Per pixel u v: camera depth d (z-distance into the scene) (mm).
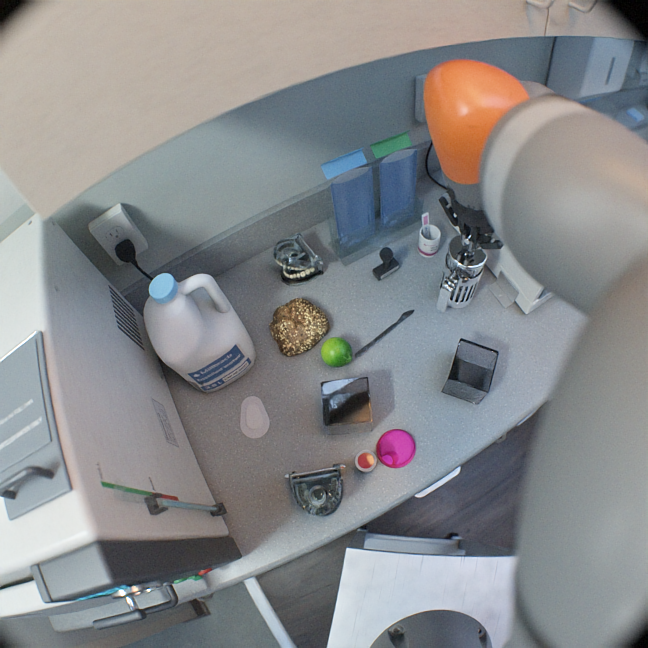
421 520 1420
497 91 300
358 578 616
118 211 616
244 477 705
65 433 336
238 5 194
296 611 1317
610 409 74
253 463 714
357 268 858
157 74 212
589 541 68
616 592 56
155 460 519
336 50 258
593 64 640
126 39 177
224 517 676
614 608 55
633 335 75
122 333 646
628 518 59
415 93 726
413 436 698
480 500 1415
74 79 180
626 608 52
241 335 706
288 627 1288
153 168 612
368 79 657
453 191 460
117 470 399
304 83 612
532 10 266
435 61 670
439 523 1403
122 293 793
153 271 804
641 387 66
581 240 174
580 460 79
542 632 82
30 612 310
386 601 590
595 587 63
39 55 149
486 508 1396
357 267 860
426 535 1391
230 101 260
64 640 579
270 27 219
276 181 782
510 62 733
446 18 259
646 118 1037
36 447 317
